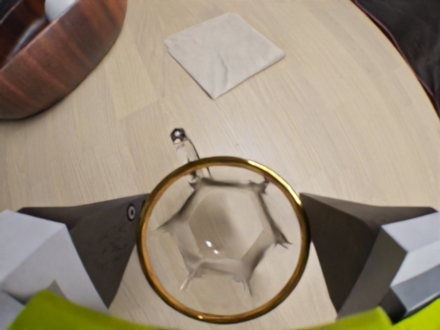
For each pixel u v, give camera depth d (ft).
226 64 0.710
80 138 0.645
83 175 0.615
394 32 0.854
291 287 0.238
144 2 0.832
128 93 0.689
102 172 0.620
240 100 0.693
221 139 0.658
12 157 0.616
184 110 0.677
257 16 0.813
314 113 0.695
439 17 0.424
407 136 0.703
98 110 0.672
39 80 0.473
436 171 0.672
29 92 0.476
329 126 0.686
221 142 0.656
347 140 0.677
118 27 0.669
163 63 0.724
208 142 0.654
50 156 0.625
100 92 0.690
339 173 0.646
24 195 0.583
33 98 0.510
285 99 0.702
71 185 0.605
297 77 0.730
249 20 0.802
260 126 0.673
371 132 0.692
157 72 0.713
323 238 0.215
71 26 0.443
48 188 0.597
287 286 0.244
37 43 0.381
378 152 0.673
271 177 0.263
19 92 0.444
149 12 0.807
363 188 0.637
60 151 0.631
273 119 0.681
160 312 0.525
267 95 0.702
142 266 0.255
